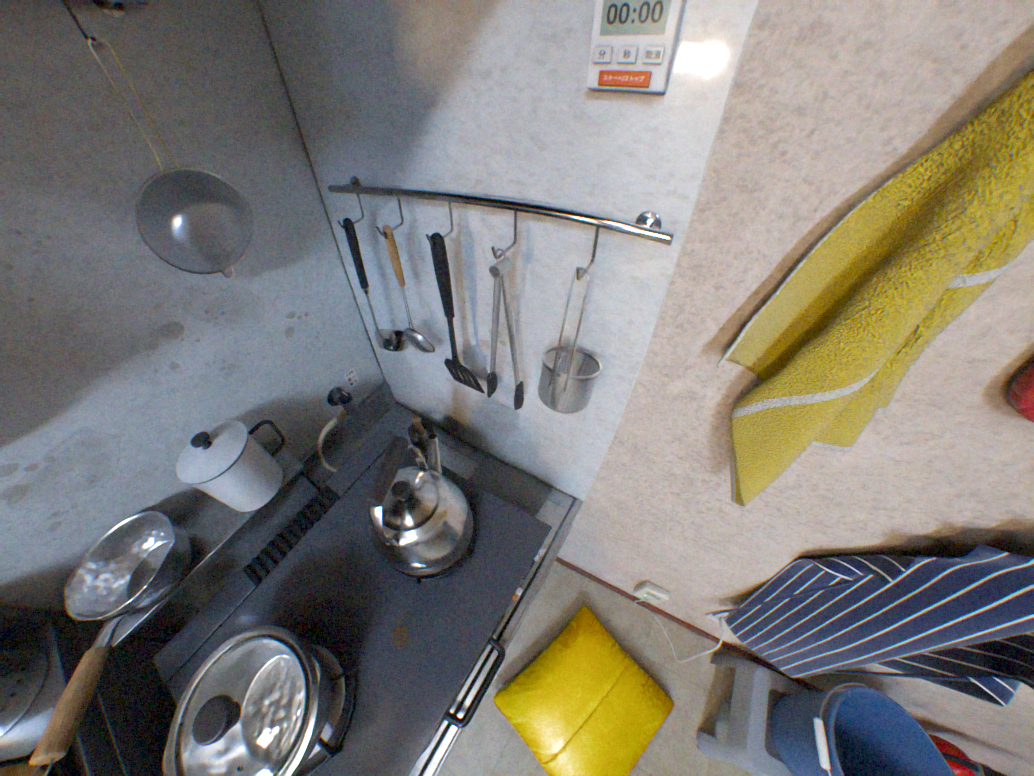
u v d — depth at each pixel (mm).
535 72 250
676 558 706
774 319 269
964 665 323
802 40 158
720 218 258
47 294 272
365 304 693
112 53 221
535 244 381
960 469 255
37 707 269
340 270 635
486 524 565
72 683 247
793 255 242
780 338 286
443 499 455
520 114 283
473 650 418
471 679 491
